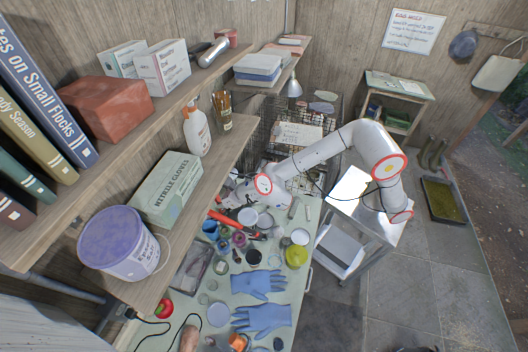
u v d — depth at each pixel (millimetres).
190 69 461
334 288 1508
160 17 493
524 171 2323
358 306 1404
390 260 1632
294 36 1635
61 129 211
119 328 591
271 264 848
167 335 655
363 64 2179
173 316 700
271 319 691
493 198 2030
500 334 1184
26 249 176
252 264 757
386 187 672
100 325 497
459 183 2200
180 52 408
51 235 198
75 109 263
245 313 706
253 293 756
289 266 811
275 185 762
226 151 721
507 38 1488
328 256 1527
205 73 468
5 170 168
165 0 488
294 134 1272
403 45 1881
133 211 405
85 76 341
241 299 750
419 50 1853
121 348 583
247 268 837
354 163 2451
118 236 367
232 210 1035
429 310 1340
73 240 406
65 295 401
